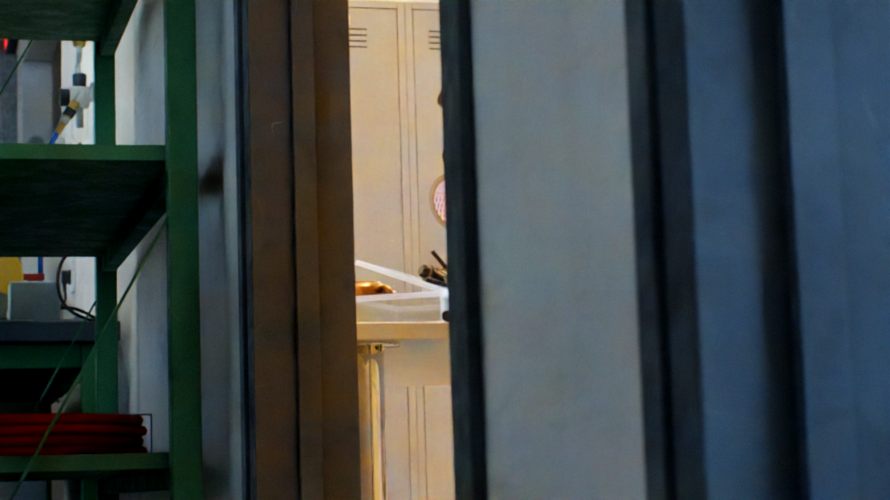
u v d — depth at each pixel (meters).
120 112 4.138
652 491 1.097
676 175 1.080
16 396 5.539
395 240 5.207
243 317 2.490
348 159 2.508
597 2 1.226
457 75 1.499
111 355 3.752
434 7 5.325
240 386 2.503
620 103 1.185
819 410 1.048
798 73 1.073
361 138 5.223
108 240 3.533
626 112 1.174
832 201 1.067
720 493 1.041
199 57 2.971
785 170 1.072
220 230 2.756
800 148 1.067
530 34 1.360
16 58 8.537
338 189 2.499
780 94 1.078
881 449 1.067
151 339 3.569
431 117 5.279
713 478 1.041
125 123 4.036
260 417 2.434
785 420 1.056
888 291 1.081
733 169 1.068
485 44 1.468
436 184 3.326
